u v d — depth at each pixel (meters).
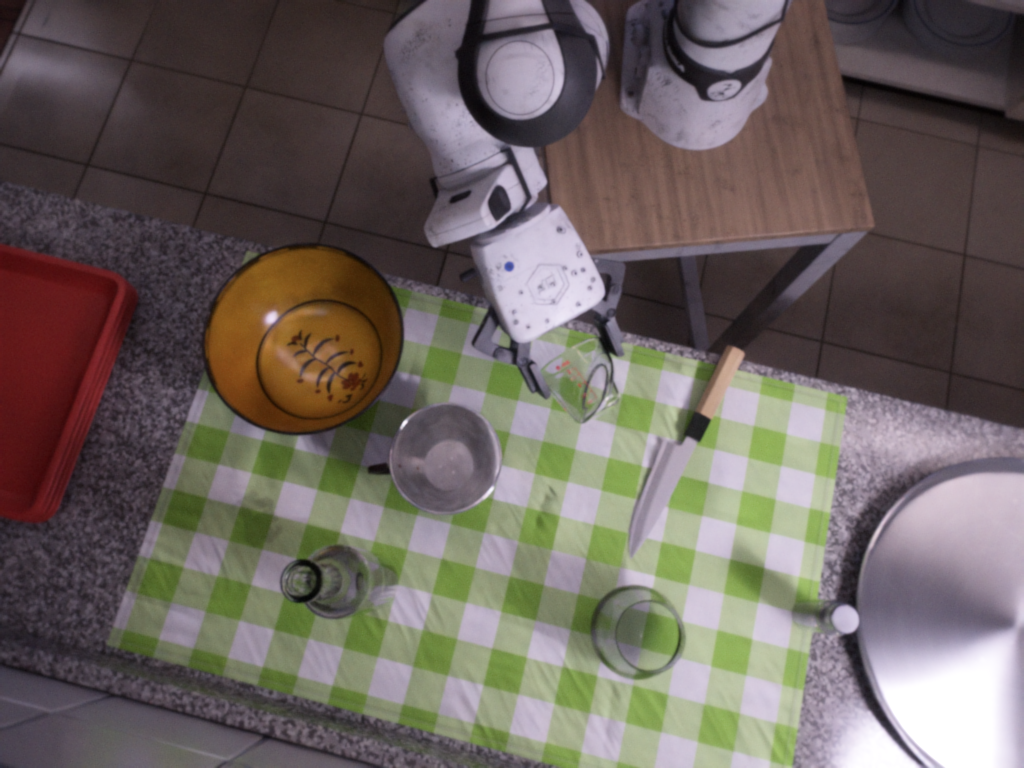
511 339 0.784
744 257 1.938
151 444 0.903
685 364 0.934
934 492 0.902
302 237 1.933
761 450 0.911
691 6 0.832
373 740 0.769
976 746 0.838
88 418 0.888
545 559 0.878
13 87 2.019
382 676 0.846
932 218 1.970
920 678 0.854
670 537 0.886
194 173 1.969
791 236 1.005
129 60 2.046
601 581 0.873
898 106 2.045
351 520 0.885
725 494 0.898
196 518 0.883
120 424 0.908
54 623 0.855
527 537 0.883
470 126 0.673
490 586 0.870
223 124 2.003
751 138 1.025
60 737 0.615
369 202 1.958
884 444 0.915
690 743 0.835
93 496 0.888
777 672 0.853
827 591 0.875
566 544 0.882
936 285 1.928
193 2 2.087
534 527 0.886
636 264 1.929
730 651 0.857
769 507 0.895
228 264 0.956
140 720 0.717
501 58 0.557
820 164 1.017
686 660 0.855
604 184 1.006
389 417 0.913
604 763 0.829
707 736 0.837
